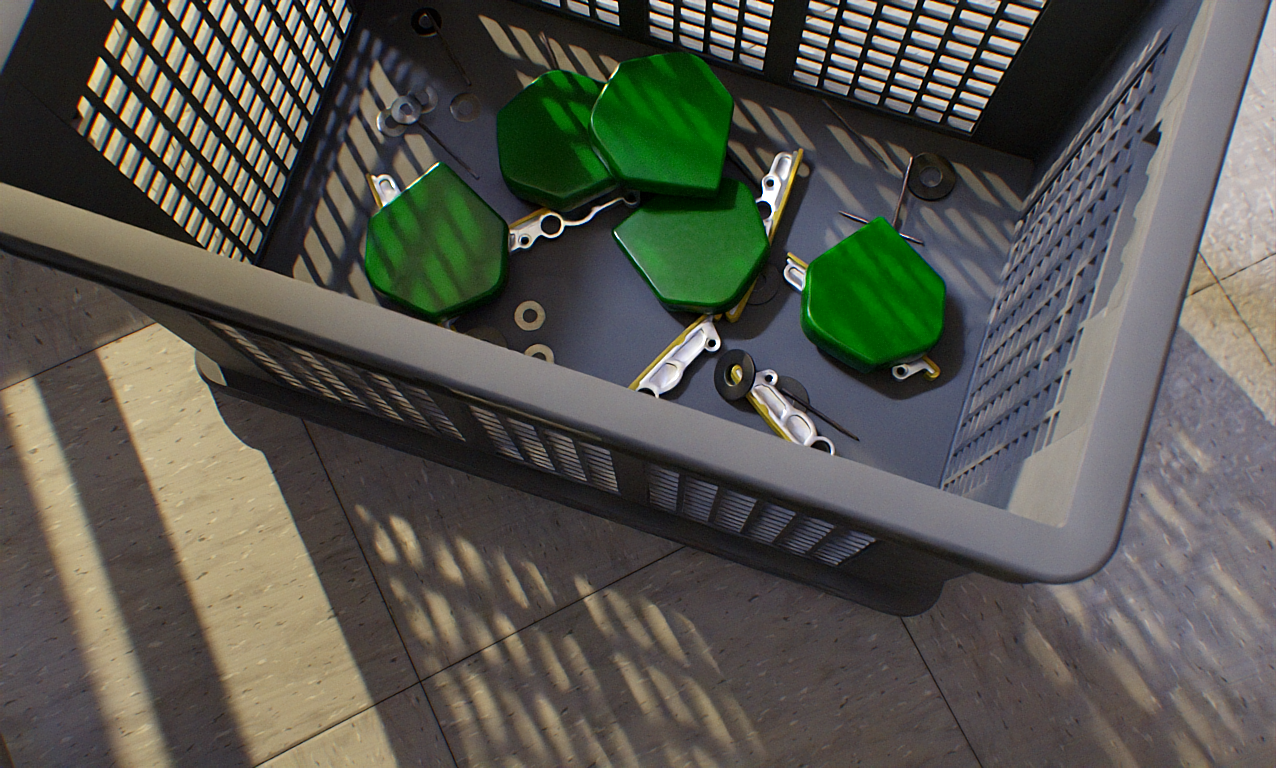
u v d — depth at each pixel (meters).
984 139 0.877
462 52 0.903
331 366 0.715
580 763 0.819
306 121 0.881
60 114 0.606
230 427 0.866
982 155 0.885
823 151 0.886
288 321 0.535
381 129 0.890
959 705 0.825
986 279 0.866
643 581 0.843
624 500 0.838
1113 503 0.517
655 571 0.844
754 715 0.825
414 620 0.838
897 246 0.845
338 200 0.881
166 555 0.848
